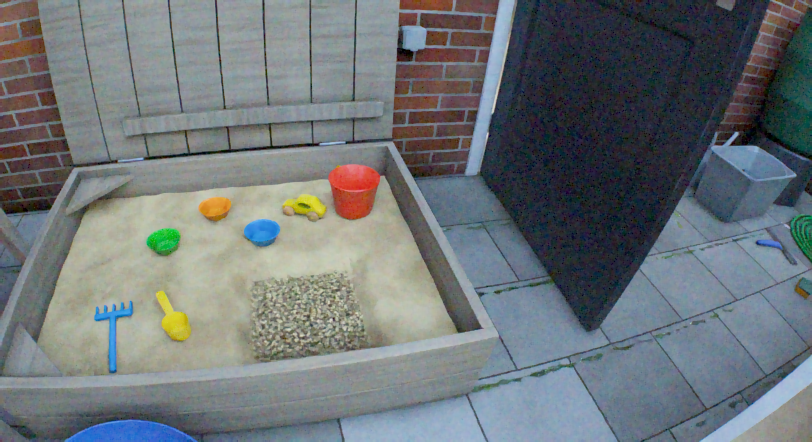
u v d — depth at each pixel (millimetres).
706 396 960
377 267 1110
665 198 844
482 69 1482
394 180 1342
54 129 1204
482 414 933
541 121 1305
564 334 1139
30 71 1061
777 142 1742
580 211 1162
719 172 1625
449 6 1303
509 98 1477
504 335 1129
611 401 962
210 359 842
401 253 1159
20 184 1279
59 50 978
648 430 889
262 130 1283
